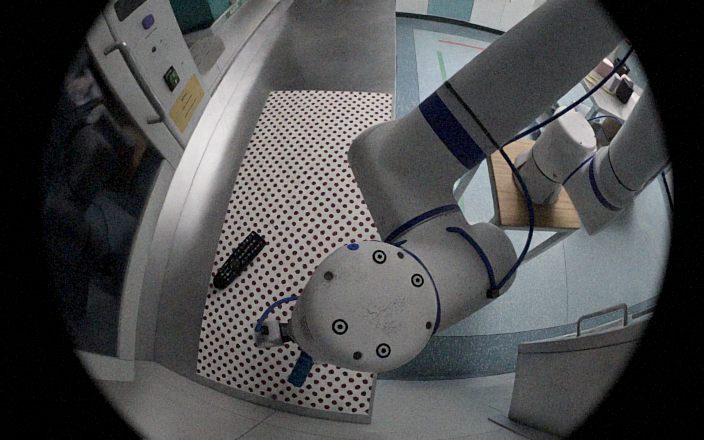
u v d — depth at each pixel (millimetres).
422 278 199
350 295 179
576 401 239
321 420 509
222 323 628
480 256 260
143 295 571
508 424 389
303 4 1387
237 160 853
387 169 310
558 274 1491
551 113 1806
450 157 279
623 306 237
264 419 441
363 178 333
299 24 1248
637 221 1592
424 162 289
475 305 256
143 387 333
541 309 1402
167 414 276
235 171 834
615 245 1525
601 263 1479
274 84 1013
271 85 1012
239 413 433
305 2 1402
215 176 829
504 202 763
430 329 183
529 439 274
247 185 808
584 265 1493
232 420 379
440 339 1387
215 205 782
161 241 672
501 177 802
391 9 1310
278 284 677
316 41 1149
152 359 552
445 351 1353
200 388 510
